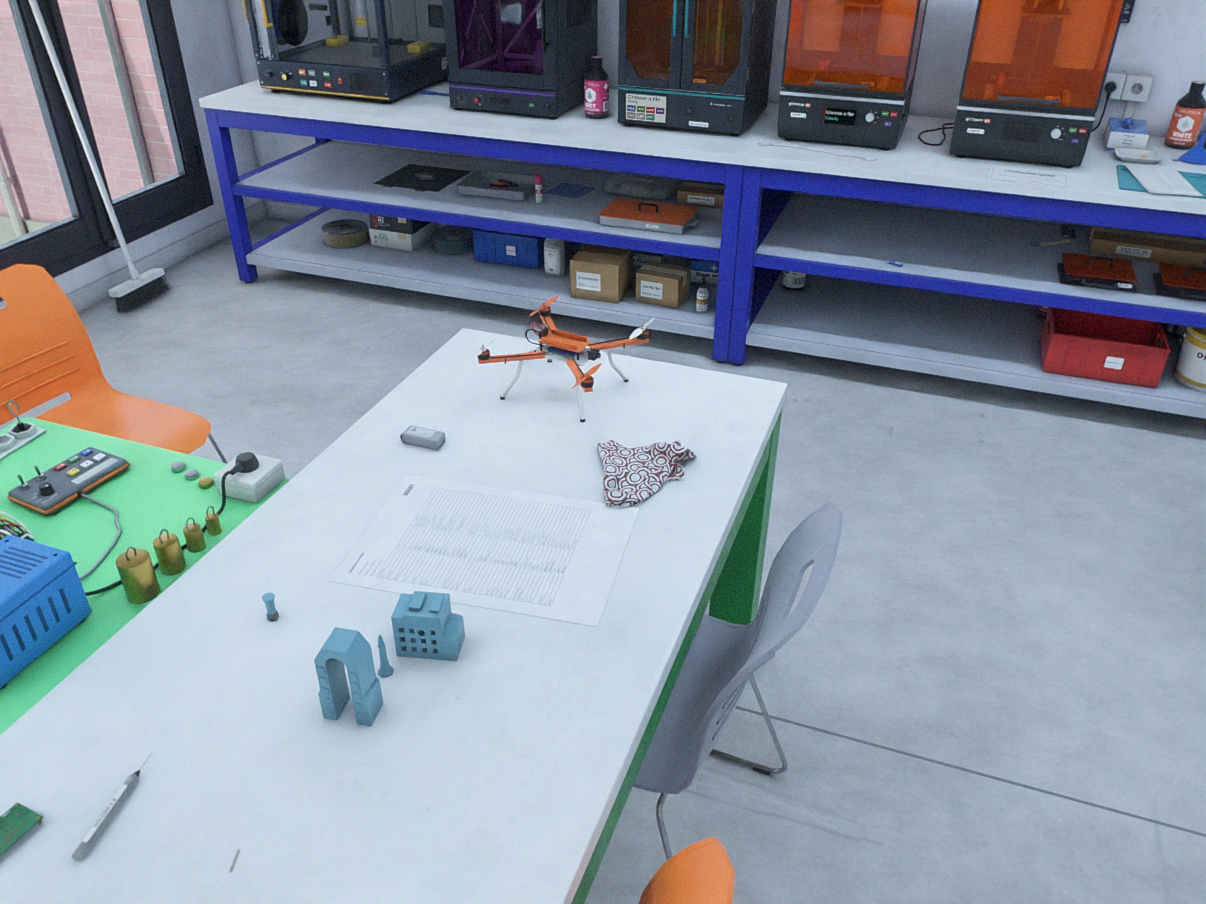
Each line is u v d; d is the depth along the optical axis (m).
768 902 1.852
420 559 1.518
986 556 2.738
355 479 1.705
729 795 2.057
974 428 3.325
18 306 2.382
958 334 3.625
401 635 1.318
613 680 1.305
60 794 1.147
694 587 1.465
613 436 1.829
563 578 1.480
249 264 4.311
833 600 2.579
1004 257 3.444
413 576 1.483
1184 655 2.412
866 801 2.045
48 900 1.034
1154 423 3.358
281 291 4.286
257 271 4.478
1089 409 3.437
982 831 1.985
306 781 1.164
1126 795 2.061
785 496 2.981
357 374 3.637
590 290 3.853
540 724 1.240
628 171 3.456
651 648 1.356
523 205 3.900
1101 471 3.104
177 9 4.284
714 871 1.028
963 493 2.998
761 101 3.635
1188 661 2.394
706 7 3.579
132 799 1.142
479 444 1.804
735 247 3.458
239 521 1.634
